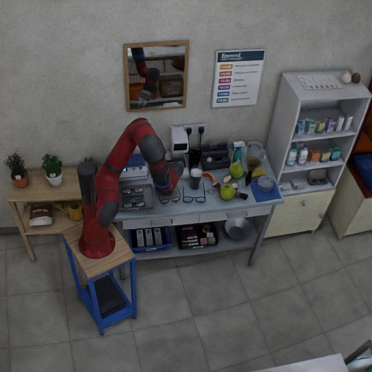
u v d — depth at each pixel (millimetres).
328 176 2726
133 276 2233
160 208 2373
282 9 2107
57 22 2156
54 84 2408
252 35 2216
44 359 2430
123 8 2113
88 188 1835
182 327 2551
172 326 2566
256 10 2116
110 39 2229
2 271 3035
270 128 2643
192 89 2449
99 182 2045
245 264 2896
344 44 2240
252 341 2382
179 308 2675
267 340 2367
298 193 2659
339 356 1574
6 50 2254
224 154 2572
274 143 2583
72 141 2694
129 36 2219
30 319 2688
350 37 2207
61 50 2265
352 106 2344
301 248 2926
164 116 2577
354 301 2459
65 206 3033
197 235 2827
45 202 3079
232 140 2722
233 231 2816
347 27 2164
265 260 2896
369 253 2755
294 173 2798
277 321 2468
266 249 2976
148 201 2421
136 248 2695
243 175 2514
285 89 2337
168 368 2315
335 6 2080
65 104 2502
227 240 2763
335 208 2995
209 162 2541
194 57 2308
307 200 2688
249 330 2454
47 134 2652
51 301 2805
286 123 2359
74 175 2761
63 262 3079
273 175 2483
